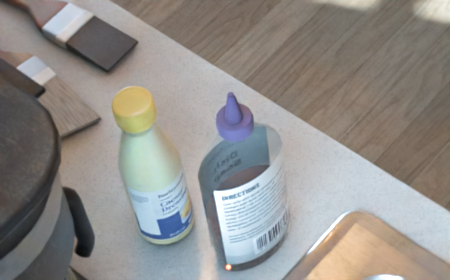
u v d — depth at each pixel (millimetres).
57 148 851
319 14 2574
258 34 2556
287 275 1155
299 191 1215
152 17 2613
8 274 859
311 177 1224
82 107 1290
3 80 889
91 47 1339
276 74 2487
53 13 1372
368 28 2538
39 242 872
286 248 1177
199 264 1176
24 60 1333
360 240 1172
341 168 1227
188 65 1326
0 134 859
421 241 1168
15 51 1344
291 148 1247
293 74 2483
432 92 2422
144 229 1172
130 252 1191
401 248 1162
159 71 1325
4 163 844
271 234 1139
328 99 2436
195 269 1173
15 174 837
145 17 2615
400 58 2482
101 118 1294
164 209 1138
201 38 2564
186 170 1243
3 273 854
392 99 2421
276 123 1268
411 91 2429
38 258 883
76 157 1266
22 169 839
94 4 1394
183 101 1297
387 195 1203
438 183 2293
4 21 1391
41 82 1310
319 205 1203
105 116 1295
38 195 831
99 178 1247
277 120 1270
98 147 1271
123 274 1177
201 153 1254
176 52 1339
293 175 1227
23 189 829
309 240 1180
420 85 2436
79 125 1278
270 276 1160
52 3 1382
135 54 1343
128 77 1324
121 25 1371
